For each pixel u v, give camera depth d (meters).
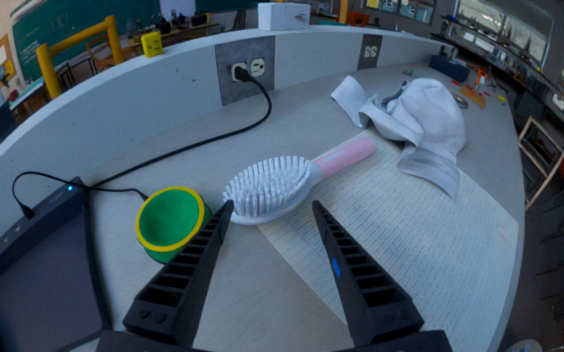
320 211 0.150
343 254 0.106
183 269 0.086
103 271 0.158
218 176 0.254
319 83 0.461
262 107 0.371
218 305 0.155
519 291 0.660
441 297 0.153
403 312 0.059
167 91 0.282
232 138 0.306
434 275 0.170
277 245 0.197
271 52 0.356
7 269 0.102
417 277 0.170
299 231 0.207
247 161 0.273
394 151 0.300
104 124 0.237
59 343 0.084
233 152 0.285
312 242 0.200
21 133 0.139
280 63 0.385
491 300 0.136
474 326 0.122
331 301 0.161
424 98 0.271
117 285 0.152
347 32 0.432
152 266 0.172
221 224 0.128
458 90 0.605
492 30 1.856
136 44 1.330
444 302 0.148
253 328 0.144
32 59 1.175
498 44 1.766
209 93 0.334
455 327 0.128
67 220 0.184
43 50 0.446
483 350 0.100
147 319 0.053
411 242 0.197
